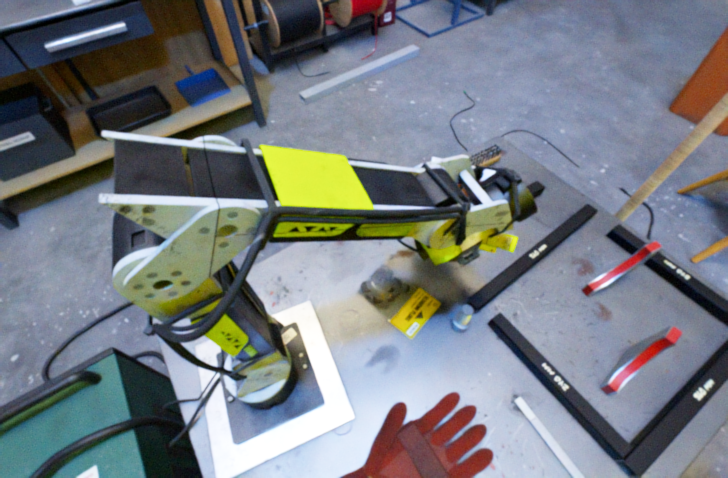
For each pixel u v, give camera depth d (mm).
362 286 658
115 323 1497
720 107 620
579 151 2009
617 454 489
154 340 1447
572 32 2798
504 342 604
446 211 288
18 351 1440
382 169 321
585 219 722
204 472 512
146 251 220
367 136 2148
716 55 1885
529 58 2597
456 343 608
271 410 534
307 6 2293
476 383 570
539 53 2632
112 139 210
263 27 2347
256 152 257
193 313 287
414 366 589
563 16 2958
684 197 1788
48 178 1775
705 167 1904
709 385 534
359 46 2783
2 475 670
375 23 2615
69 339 1445
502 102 2299
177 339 231
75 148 1902
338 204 253
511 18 2969
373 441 514
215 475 502
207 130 2234
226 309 210
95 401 741
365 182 295
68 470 671
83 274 1644
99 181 1999
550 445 512
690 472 1133
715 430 521
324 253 725
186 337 223
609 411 540
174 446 547
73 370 780
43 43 1394
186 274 238
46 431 711
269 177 247
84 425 715
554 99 2299
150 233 228
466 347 604
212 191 216
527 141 2072
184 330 239
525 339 584
